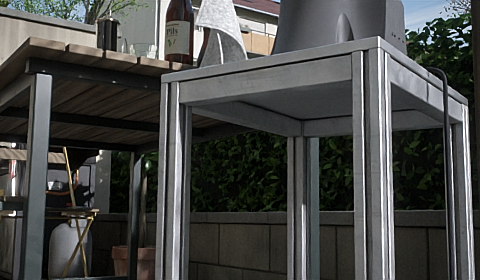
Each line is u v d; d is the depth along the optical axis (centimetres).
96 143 235.9
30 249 109.5
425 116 116.7
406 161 216.6
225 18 159.3
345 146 248.4
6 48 400.7
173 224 94.4
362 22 99.7
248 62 89.6
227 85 91.7
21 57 114.5
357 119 78.0
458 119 109.7
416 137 213.6
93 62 117.6
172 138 96.8
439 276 172.4
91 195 352.8
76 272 315.0
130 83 124.7
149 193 406.8
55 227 340.0
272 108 120.2
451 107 106.1
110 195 439.1
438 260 173.2
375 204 75.2
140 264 282.8
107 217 393.6
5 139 216.6
